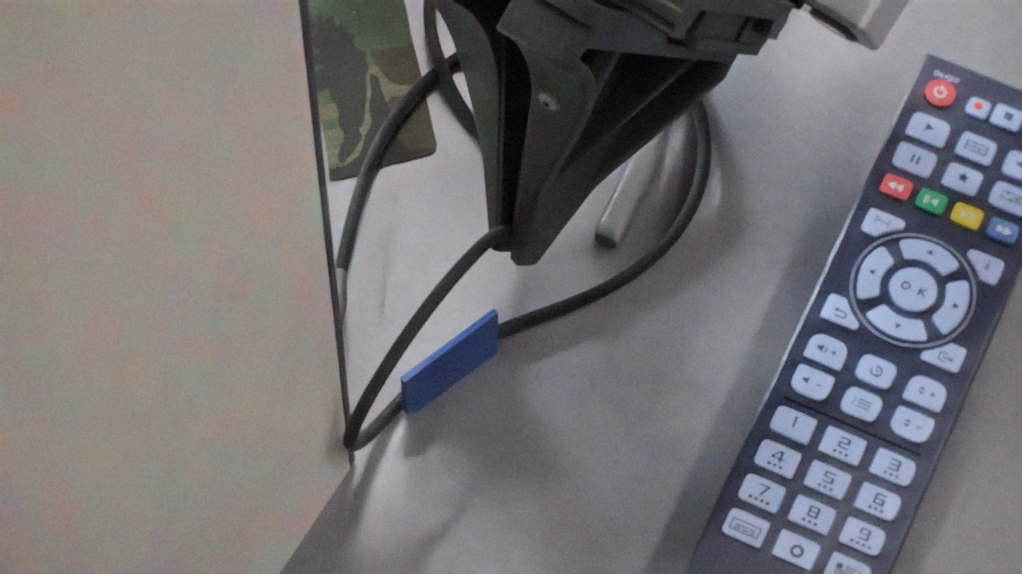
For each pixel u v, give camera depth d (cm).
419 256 77.2
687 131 79.1
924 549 73.5
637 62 70.3
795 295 76.8
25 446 52.0
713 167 78.6
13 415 50.7
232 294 58.6
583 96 65.6
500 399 75.3
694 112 78.5
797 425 72.6
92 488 56.5
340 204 77.9
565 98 66.6
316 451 70.4
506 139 70.3
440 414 75.1
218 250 56.5
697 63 71.9
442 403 75.2
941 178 76.1
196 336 57.8
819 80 79.9
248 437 64.5
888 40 80.6
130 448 57.4
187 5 48.9
